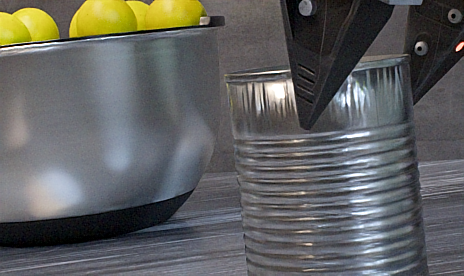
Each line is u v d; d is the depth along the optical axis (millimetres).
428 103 934
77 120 674
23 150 675
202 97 733
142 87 689
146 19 772
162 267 612
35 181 683
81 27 744
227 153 1013
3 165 681
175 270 600
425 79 448
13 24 720
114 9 740
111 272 614
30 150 675
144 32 680
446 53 442
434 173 862
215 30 757
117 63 679
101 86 676
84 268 634
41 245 727
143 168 701
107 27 737
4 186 688
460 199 729
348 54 375
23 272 642
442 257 561
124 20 742
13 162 679
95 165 684
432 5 444
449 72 924
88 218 706
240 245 652
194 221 757
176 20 757
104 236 728
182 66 712
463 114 923
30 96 669
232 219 748
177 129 712
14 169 681
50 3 1067
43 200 691
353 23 359
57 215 700
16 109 671
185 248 661
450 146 931
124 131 685
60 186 686
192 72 721
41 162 678
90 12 740
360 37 371
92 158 682
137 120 689
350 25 359
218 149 1016
